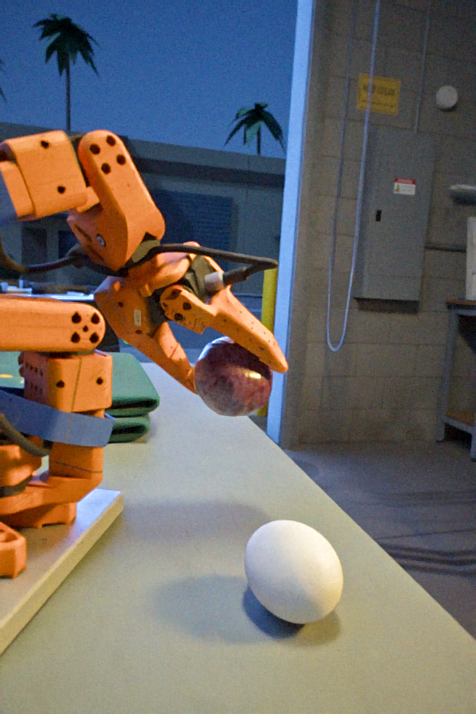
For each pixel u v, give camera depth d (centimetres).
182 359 35.0
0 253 24.7
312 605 23.3
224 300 30.9
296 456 284.4
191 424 56.9
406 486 251.8
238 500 38.5
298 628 24.8
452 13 286.6
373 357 310.0
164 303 29.9
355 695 21.0
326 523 35.7
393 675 22.2
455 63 292.0
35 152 23.7
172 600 26.3
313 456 286.1
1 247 24.4
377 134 276.4
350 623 25.4
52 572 25.9
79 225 30.1
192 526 34.1
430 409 327.6
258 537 25.8
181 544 31.8
